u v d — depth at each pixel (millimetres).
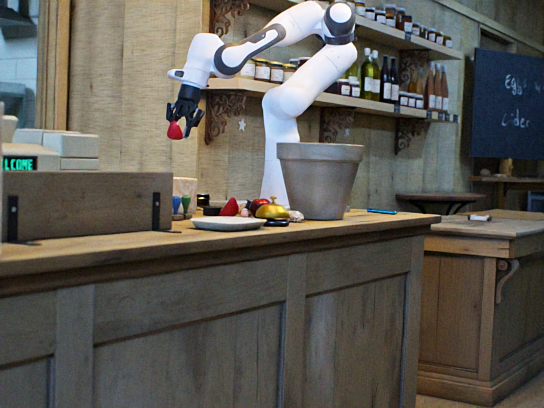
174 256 1706
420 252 2829
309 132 4750
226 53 2719
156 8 3977
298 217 2267
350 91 4774
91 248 1500
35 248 1467
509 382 4078
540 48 8501
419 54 5629
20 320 1398
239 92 3843
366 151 5371
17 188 1546
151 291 1677
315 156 2344
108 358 1601
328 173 2364
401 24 5325
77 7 4238
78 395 1522
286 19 2824
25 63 7996
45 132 1850
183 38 3876
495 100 6854
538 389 4211
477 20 6888
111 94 4138
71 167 1839
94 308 1544
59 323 1471
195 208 2440
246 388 2013
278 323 2116
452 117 5982
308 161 2359
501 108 6899
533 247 4069
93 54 4191
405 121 5849
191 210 2439
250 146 4263
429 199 5752
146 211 1854
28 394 1438
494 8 7284
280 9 4312
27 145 1794
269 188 2788
